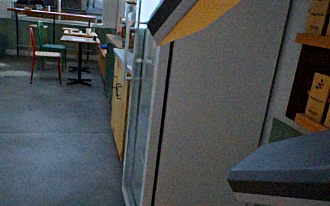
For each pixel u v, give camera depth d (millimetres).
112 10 7136
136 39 1828
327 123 1151
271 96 1553
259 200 81
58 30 6958
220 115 1504
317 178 61
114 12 7162
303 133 1332
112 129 3238
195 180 1586
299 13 1376
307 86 1298
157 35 89
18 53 6796
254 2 1367
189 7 71
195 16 80
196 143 1518
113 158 2830
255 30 1411
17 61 6308
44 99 4206
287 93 1438
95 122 3620
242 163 91
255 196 82
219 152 1572
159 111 1410
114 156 2869
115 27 7274
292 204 70
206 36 1357
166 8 79
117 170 2634
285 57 1459
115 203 2195
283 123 1449
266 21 1412
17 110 3699
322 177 60
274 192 74
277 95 1508
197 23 89
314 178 62
